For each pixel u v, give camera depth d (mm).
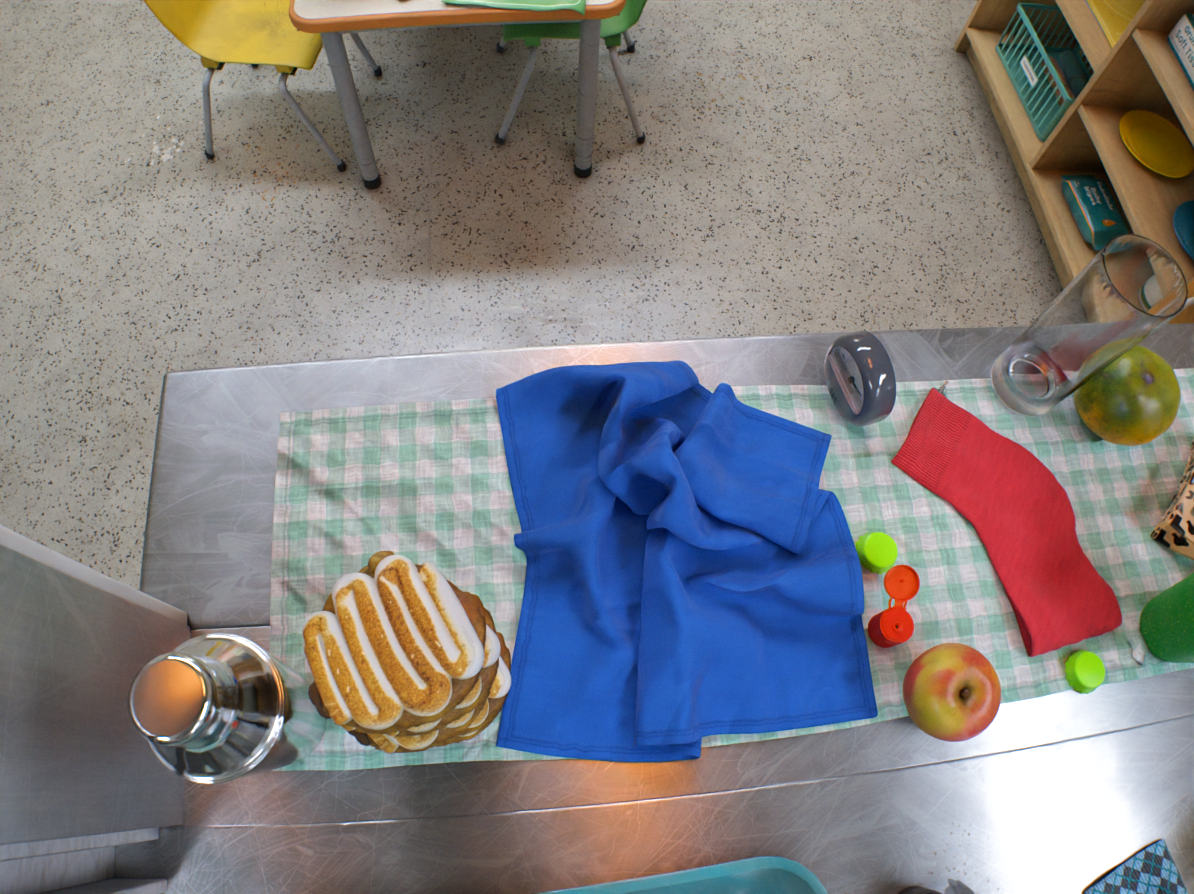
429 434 565
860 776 493
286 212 1731
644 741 480
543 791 482
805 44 2010
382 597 352
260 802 470
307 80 1884
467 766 486
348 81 1469
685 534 504
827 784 491
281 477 548
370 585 355
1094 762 500
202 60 1541
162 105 1842
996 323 1712
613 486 524
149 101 1847
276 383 575
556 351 595
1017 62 1916
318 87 1876
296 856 460
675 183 1806
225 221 1716
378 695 336
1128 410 541
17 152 1779
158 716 325
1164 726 510
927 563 546
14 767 307
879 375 526
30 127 1810
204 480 545
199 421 561
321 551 530
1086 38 1530
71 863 403
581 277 1699
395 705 336
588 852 470
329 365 583
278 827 466
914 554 548
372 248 1703
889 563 534
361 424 565
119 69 1888
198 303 1636
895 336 615
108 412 1535
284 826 466
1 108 1834
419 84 1890
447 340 1628
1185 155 1532
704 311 1682
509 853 468
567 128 1854
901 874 471
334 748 484
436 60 1923
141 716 325
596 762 490
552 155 1820
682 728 477
